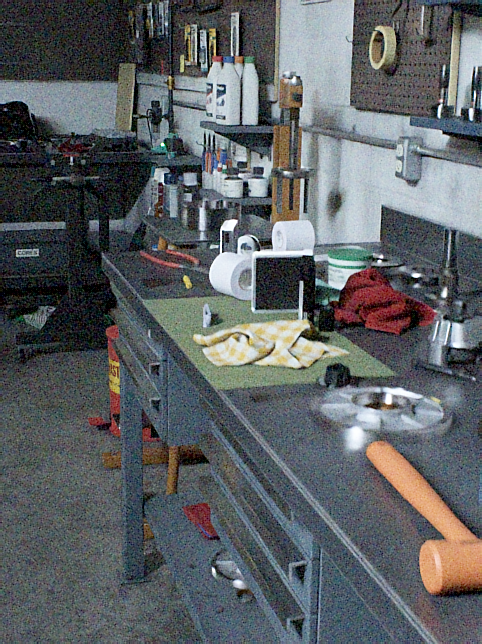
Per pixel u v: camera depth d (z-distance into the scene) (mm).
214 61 3542
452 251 1984
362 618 1256
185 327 1793
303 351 1636
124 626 2442
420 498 1044
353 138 2791
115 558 2774
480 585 897
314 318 1801
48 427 3749
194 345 1681
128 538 2619
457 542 906
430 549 897
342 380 1477
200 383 1569
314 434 1291
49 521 2989
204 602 2138
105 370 4444
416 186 2483
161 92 5227
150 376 2137
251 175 3798
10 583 2634
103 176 4362
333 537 1045
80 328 4604
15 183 6263
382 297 1787
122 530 2652
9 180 6248
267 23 3449
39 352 4701
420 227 2456
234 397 1428
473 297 2062
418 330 1801
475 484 1145
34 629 2424
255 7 3567
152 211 4744
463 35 2220
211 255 2464
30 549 2817
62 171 4499
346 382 1481
